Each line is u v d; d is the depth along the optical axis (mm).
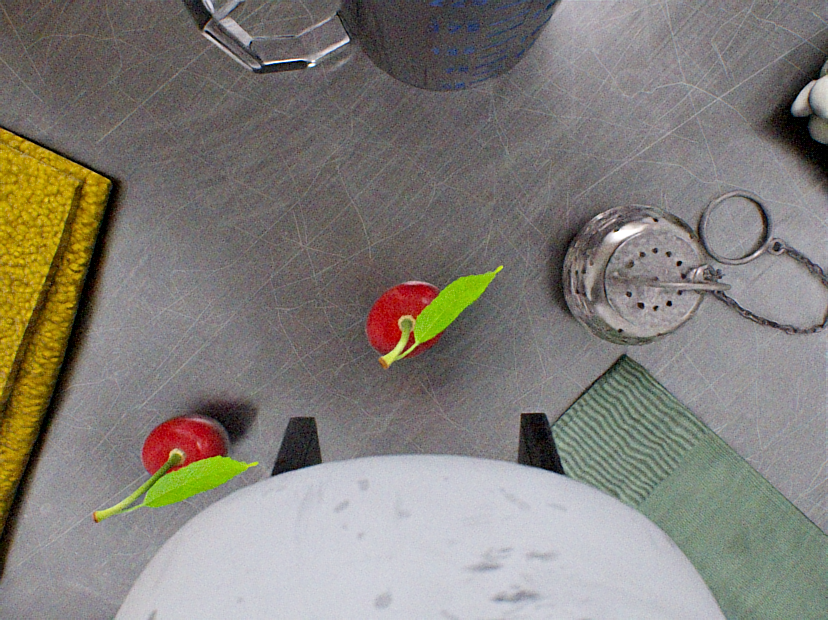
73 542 198
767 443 186
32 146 173
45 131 178
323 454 191
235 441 191
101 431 192
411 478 62
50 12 173
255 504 63
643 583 54
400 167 177
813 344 181
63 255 175
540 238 179
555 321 182
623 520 63
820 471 187
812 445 186
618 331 160
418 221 179
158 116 177
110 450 193
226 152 178
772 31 168
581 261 160
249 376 188
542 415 96
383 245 181
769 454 187
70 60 175
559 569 52
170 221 181
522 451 96
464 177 177
